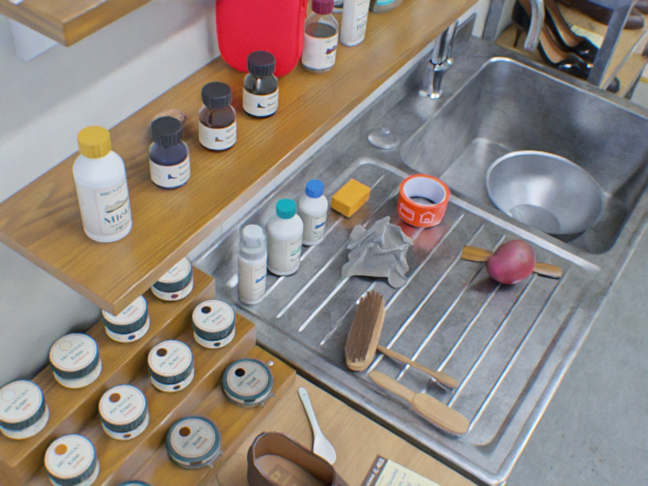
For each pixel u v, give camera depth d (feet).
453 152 6.479
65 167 2.977
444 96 5.845
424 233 4.869
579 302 4.569
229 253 4.531
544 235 4.924
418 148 5.686
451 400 4.043
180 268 3.694
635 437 7.324
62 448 3.198
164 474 3.499
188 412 3.690
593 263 4.794
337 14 3.909
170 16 3.159
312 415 3.872
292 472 3.567
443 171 6.457
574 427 7.342
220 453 3.570
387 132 5.356
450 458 3.800
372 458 3.773
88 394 3.356
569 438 7.256
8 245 2.759
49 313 3.405
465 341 4.324
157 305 3.717
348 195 4.889
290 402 3.945
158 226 2.811
